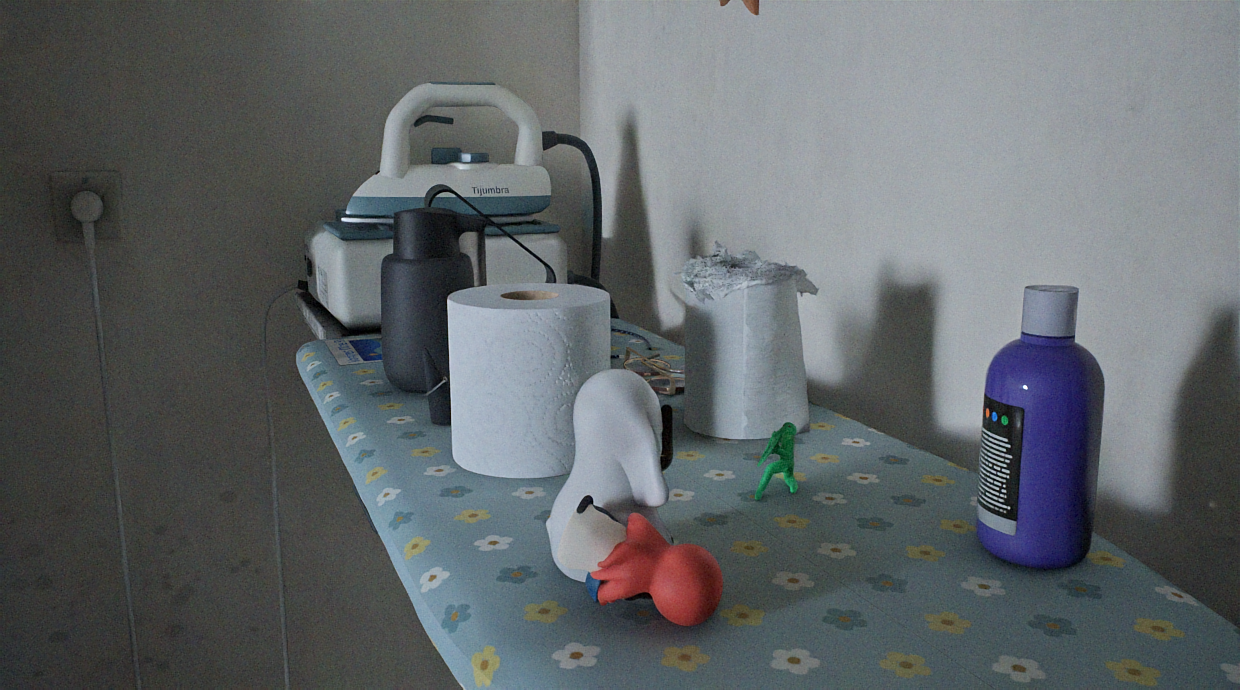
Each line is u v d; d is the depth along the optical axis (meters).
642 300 1.419
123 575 1.354
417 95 1.217
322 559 1.534
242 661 1.509
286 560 1.511
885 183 0.906
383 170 1.219
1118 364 0.693
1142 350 0.675
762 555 0.546
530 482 0.658
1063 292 0.514
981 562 0.539
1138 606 0.491
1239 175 0.605
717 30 1.167
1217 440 0.630
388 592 1.587
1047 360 0.512
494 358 0.653
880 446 0.737
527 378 0.652
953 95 0.820
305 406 1.485
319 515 1.521
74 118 1.304
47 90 1.286
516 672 0.435
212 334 1.416
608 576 0.463
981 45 0.789
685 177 1.268
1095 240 0.703
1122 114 0.676
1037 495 0.518
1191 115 0.630
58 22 1.279
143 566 1.429
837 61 0.960
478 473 0.676
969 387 0.827
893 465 0.694
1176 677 0.427
